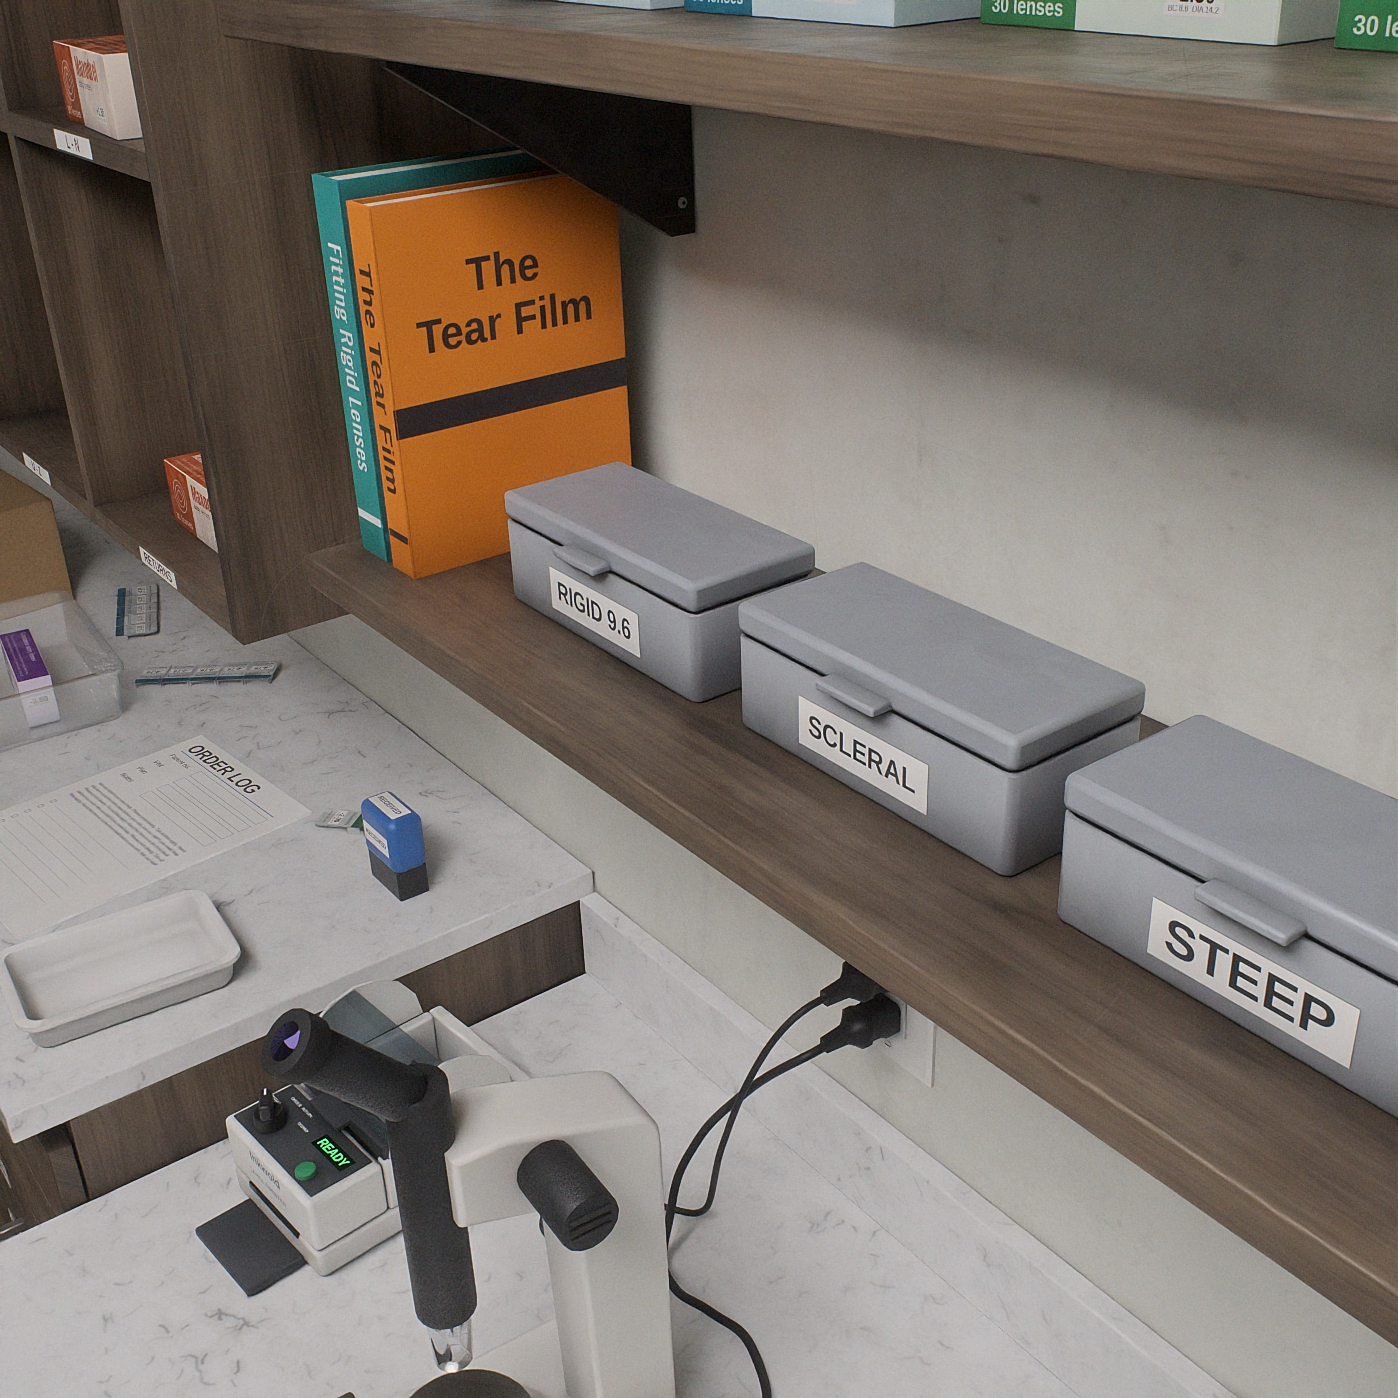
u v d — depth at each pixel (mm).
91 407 1329
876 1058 1151
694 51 598
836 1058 1195
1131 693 718
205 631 1900
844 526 1001
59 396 1610
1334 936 568
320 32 835
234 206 1035
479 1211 846
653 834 1318
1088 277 791
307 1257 1150
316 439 1124
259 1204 1197
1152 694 838
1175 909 626
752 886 743
